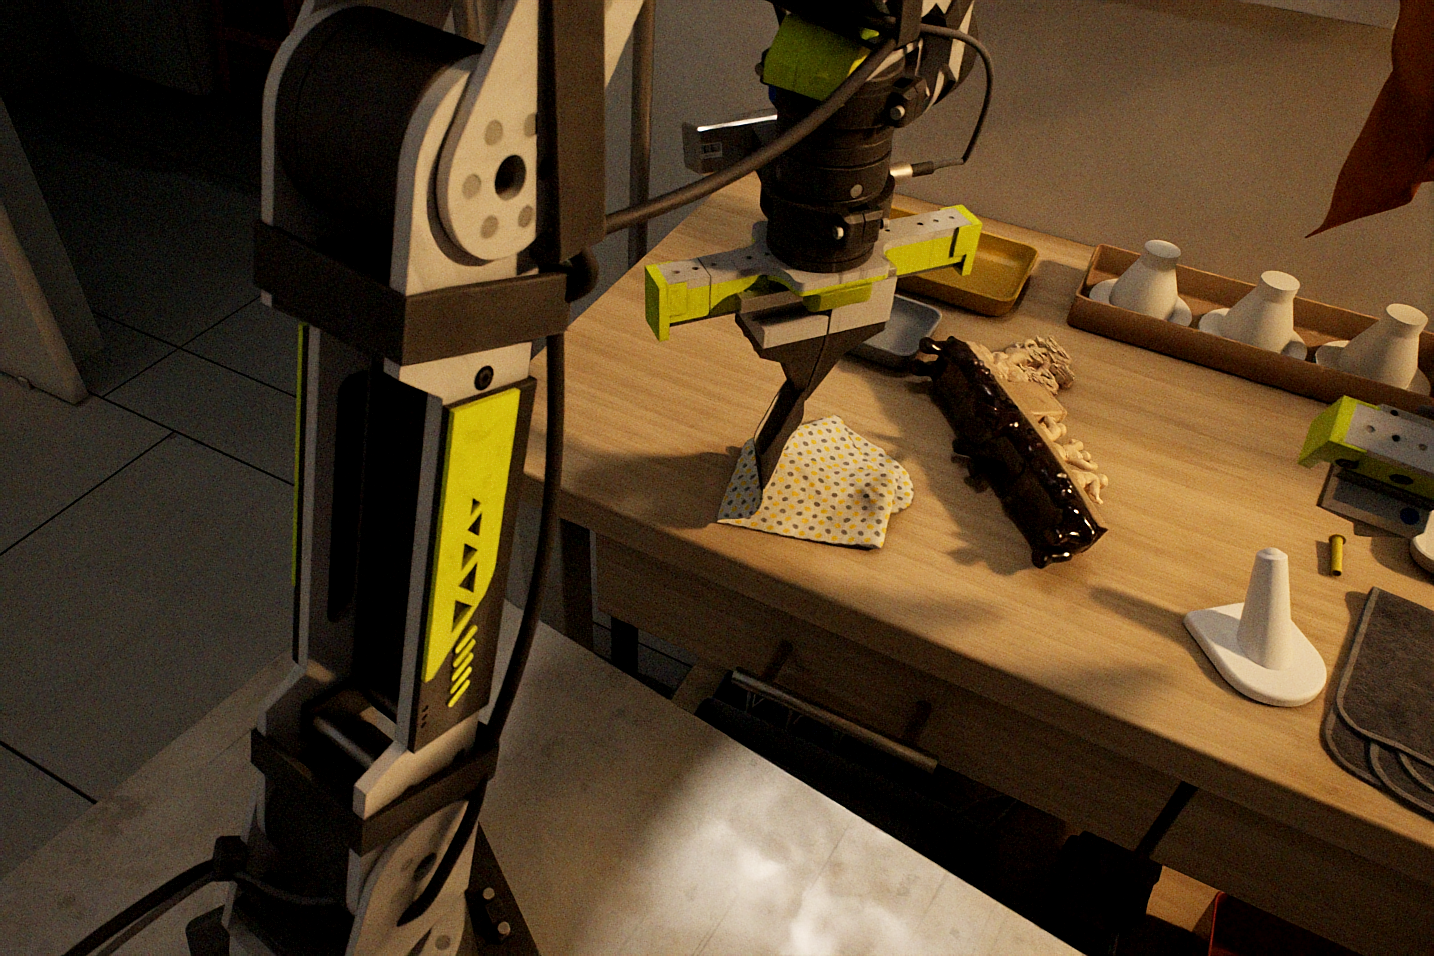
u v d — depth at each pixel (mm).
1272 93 776
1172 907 1120
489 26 1051
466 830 389
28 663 1547
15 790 1395
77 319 2048
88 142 2792
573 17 253
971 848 1125
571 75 260
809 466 662
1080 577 614
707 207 928
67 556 1705
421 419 342
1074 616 591
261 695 598
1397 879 546
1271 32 753
